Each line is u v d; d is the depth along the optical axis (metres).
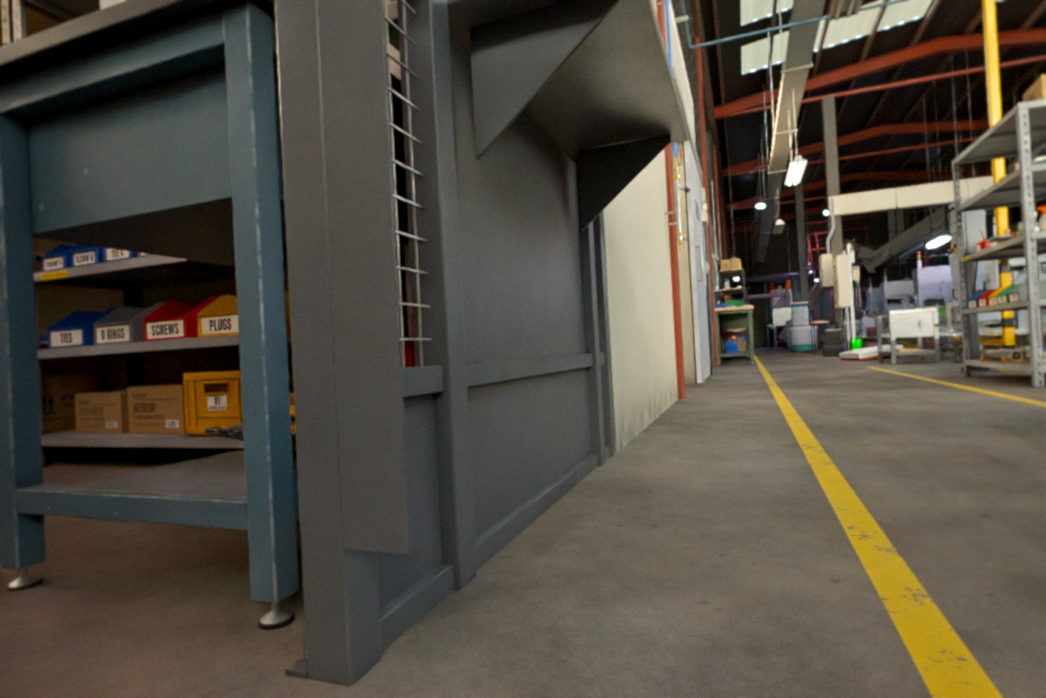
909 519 1.101
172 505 0.842
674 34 4.903
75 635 0.794
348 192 0.626
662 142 1.583
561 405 1.490
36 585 0.989
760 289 26.918
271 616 0.792
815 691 0.582
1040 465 1.471
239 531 1.254
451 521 0.879
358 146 0.621
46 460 2.470
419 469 0.837
